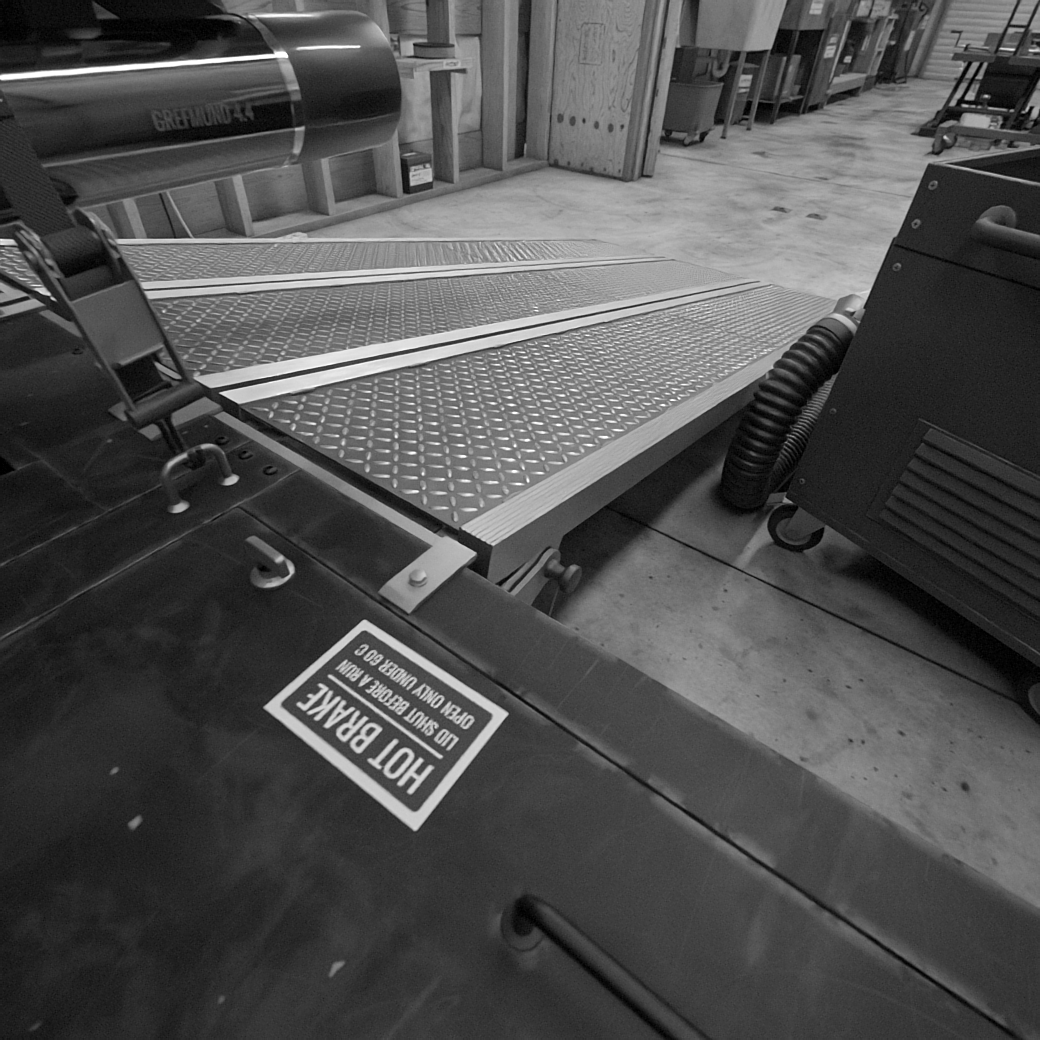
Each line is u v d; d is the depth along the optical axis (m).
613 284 1.669
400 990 0.268
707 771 0.349
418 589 0.441
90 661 0.390
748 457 1.039
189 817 0.320
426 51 2.575
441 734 0.360
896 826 0.330
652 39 3.001
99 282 0.410
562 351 1.008
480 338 1.009
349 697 0.377
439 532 0.525
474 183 3.189
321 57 0.510
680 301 1.590
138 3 0.660
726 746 0.361
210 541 0.477
